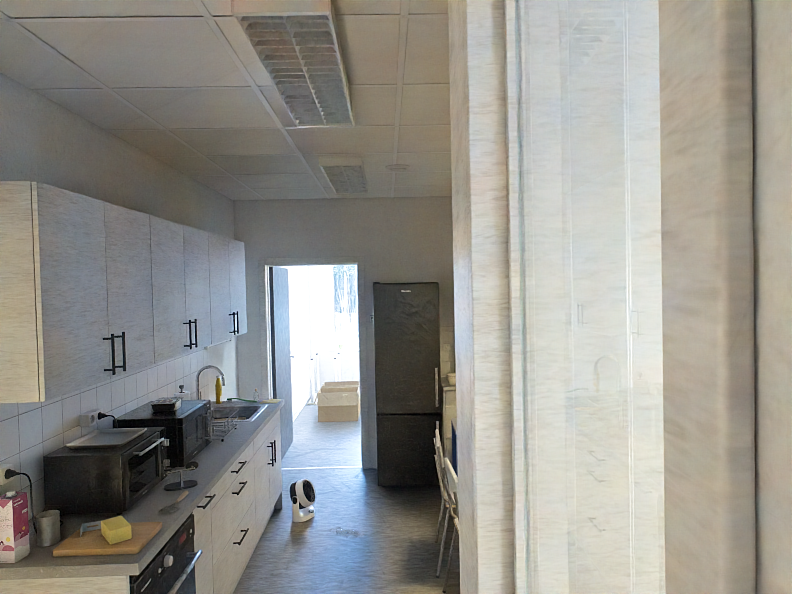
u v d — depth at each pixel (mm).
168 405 3025
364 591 3349
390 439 4960
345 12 1764
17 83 2283
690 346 184
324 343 9448
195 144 3333
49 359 1906
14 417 2207
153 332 2763
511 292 692
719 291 168
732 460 168
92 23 1798
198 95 2490
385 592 3333
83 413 2693
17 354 1870
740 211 166
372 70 2248
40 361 1874
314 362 9451
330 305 9634
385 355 4941
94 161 2876
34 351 1871
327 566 3658
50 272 1924
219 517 2933
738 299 167
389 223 5542
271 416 4095
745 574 169
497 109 697
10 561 1917
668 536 202
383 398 4950
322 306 9432
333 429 7141
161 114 2747
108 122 2859
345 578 3503
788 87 153
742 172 166
